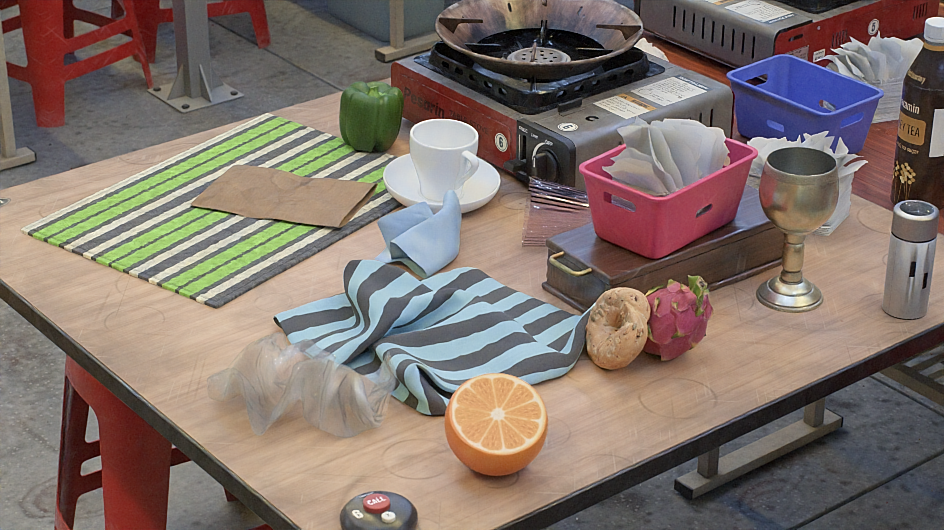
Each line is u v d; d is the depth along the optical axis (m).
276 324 2.163
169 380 2.057
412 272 2.271
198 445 1.951
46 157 4.354
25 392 3.481
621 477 1.912
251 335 2.141
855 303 2.210
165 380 2.057
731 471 3.225
